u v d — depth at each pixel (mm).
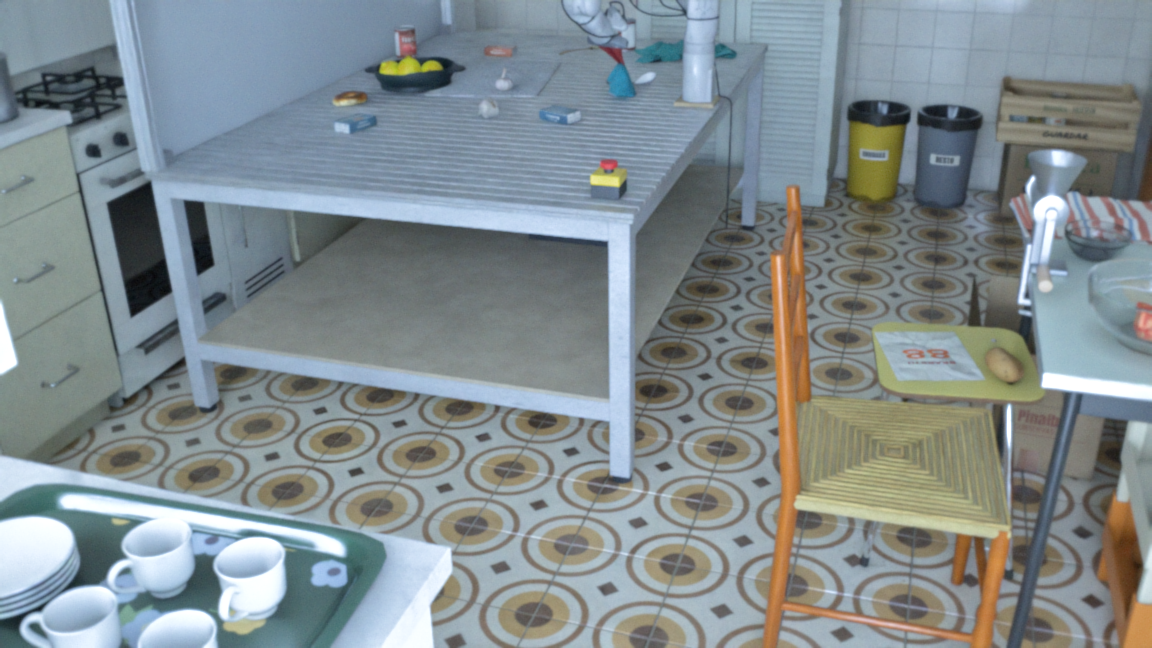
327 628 940
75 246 2794
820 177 4394
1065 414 1697
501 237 3611
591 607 2297
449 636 2225
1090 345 1710
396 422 3005
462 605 2312
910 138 4662
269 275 3691
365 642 952
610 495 2668
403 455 2852
